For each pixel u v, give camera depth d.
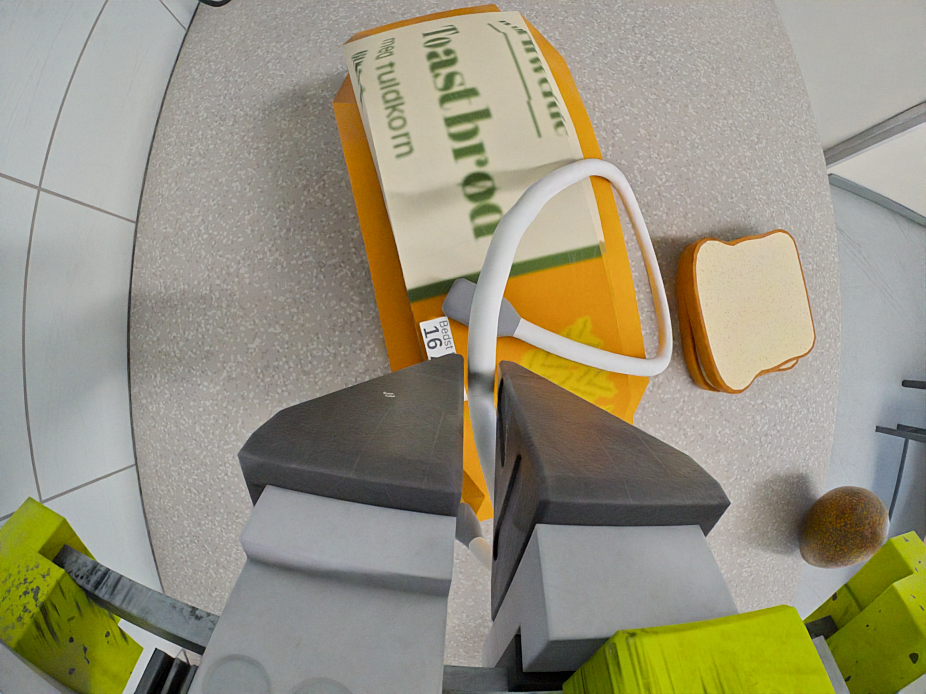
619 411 0.144
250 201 0.240
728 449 0.256
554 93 0.135
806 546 0.230
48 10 0.092
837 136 0.931
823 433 0.260
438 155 0.135
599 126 0.246
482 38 0.131
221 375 0.243
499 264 0.088
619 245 0.154
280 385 0.245
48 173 0.141
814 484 0.261
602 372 0.141
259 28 0.235
